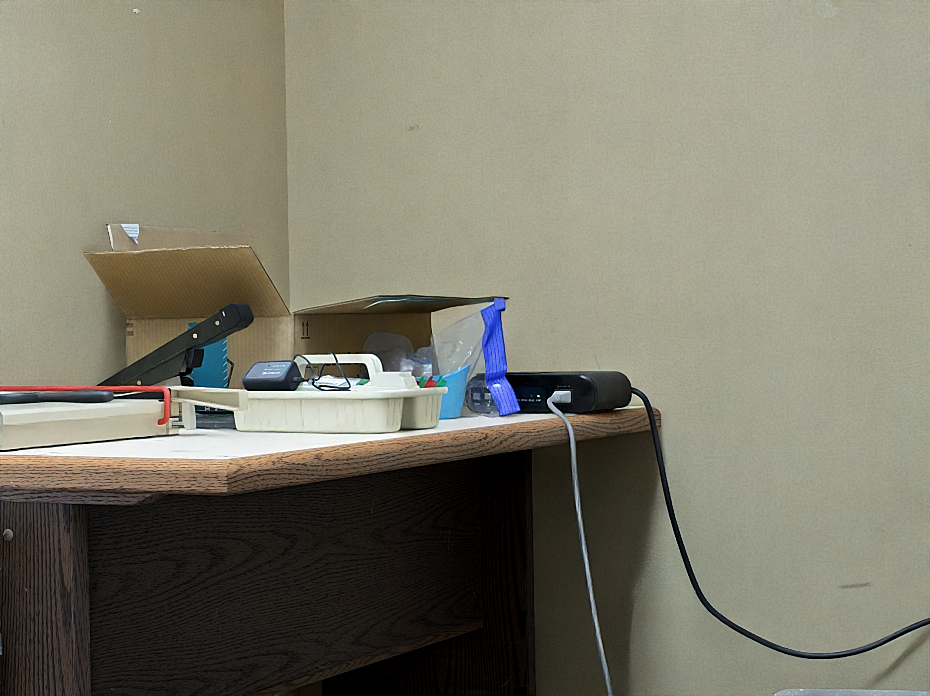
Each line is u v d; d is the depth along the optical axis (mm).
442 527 3338
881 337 3174
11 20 3019
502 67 3495
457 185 3544
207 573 2716
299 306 3713
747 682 3296
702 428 3326
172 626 2642
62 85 3127
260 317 2987
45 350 3082
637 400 3382
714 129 3305
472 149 3528
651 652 3379
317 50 3682
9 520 2360
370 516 3120
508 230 3496
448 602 3355
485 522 3463
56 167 3111
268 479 2256
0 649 2371
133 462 2249
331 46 3667
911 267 3148
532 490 3483
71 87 3147
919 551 3151
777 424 3262
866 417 3189
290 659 2905
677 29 3333
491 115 3508
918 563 3152
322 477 2362
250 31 3612
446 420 2989
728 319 3300
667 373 3355
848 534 3207
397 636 3195
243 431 2765
